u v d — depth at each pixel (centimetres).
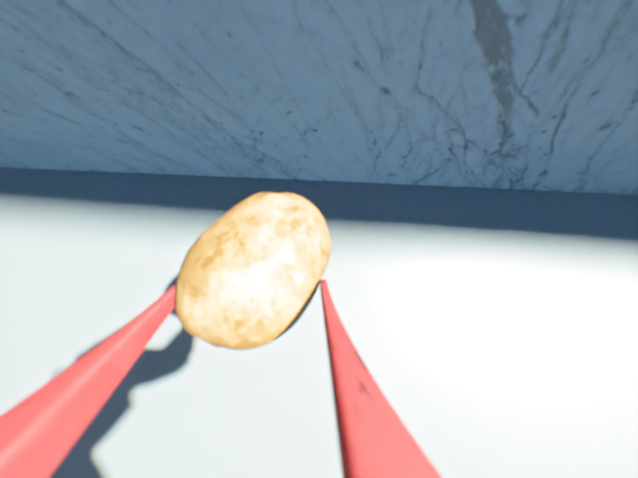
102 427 30.5
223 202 40.6
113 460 29.4
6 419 5.7
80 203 40.7
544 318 34.3
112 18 18.5
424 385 31.8
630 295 35.3
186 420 30.7
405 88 23.1
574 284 35.8
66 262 37.4
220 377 32.2
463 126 27.5
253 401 31.3
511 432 30.0
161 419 30.7
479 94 23.3
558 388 31.5
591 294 35.3
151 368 32.6
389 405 5.8
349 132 29.5
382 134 29.6
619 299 35.1
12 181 42.2
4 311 35.1
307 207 13.4
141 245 38.3
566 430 30.1
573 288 35.6
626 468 28.8
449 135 29.1
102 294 35.8
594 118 25.3
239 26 18.6
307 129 29.4
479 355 32.9
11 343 33.7
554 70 20.6
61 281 36.5
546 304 34.9
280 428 30.4
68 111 28.5
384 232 38.7
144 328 9.4
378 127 28.4
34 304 35.4
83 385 6.8
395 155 33.6
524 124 26.7
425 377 32.1
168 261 37.4
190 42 19.9
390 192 41.0
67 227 39.3
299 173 39.8
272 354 33.1
